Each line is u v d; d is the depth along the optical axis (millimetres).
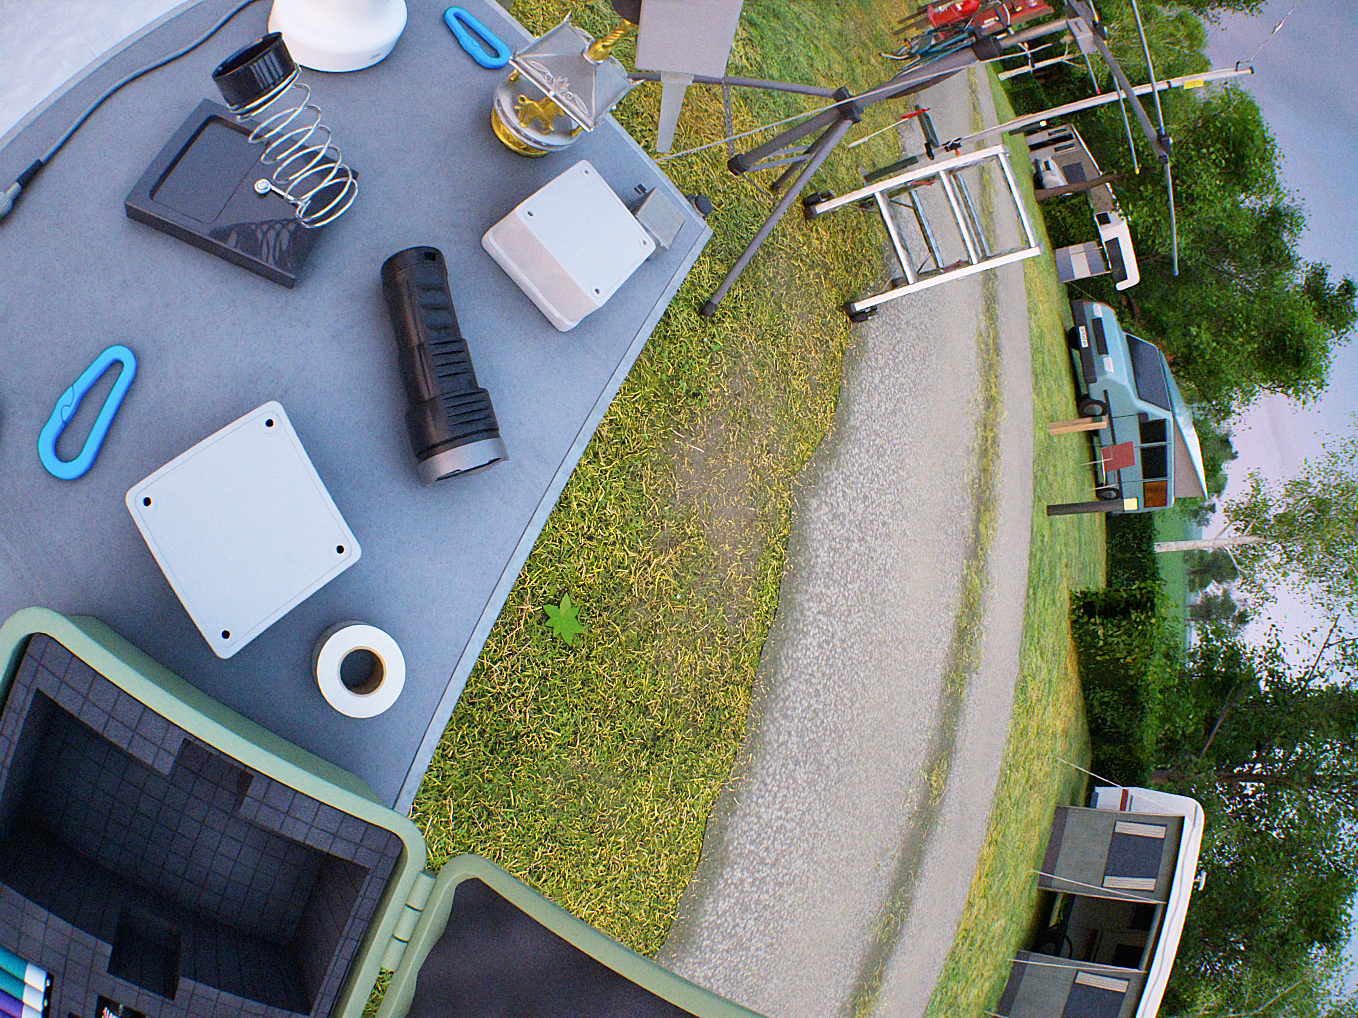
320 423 284
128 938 134
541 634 1043
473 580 351
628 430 1224
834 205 1767
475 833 901
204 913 187
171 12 162
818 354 1827
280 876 226
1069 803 7204
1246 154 5571
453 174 343
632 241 400
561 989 181
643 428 1252
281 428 229
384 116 300
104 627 175
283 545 229
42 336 155
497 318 371
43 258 147
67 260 160
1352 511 7828
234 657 240
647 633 1229
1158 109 492
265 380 259
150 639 206
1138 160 8165
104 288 181
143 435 207
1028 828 4460
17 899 80
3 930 67
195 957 149
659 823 1207
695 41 244
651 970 169
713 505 1402
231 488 211
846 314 2010
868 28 3015
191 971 138
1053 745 5259
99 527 188
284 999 168
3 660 102
